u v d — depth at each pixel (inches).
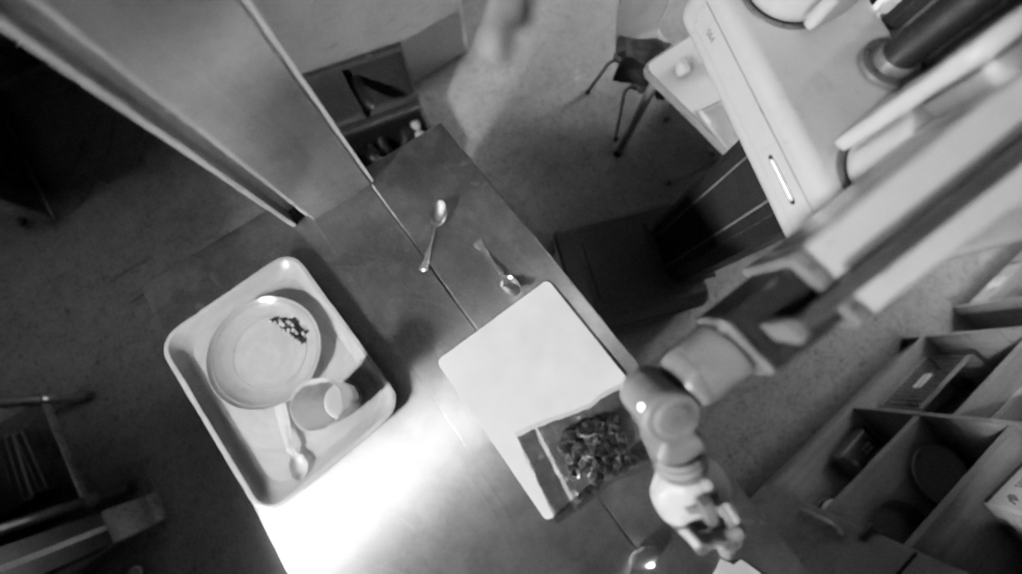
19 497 43.78
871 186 12.40
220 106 14.89
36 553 38.43
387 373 21.78
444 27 64.30
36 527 45.06
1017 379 42.49
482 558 19.43
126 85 13.76
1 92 68.34
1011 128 11.22
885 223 11.71
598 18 75.52
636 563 19.47
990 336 48.92
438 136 26.01
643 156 67.32
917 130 14.56
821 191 17.49
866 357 58.58
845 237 11.90
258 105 15.82
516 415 21.16
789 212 19.30
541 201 64.60
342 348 21.95
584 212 64.21
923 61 19.06
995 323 57.39
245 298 22.51
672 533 19.89
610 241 51.80
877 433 52.36
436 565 19.31
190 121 15.17
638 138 68.29
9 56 70.44
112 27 11.14
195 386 20.90
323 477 20.29
